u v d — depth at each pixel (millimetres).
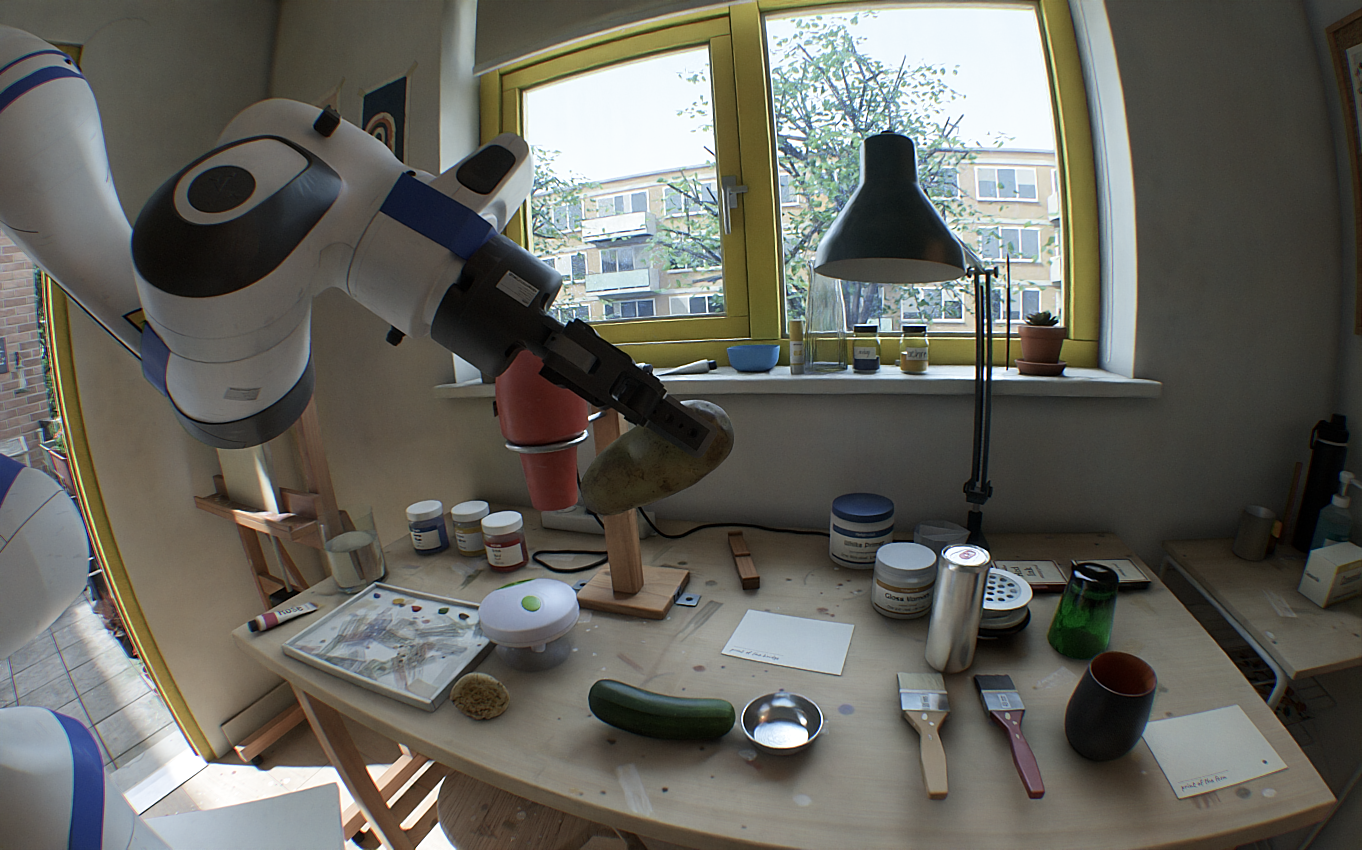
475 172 246
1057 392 732
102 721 940
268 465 912
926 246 384
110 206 186
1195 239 624
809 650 588
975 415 762
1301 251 539
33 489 154
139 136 787
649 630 654
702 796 388
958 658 498
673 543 917
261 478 928
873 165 424
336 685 508
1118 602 569
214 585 1115
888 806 354
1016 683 472
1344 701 419
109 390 826
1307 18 386
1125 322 734
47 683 970
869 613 653
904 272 512
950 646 499
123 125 730
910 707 447
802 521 963
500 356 265
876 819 343
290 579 1389
